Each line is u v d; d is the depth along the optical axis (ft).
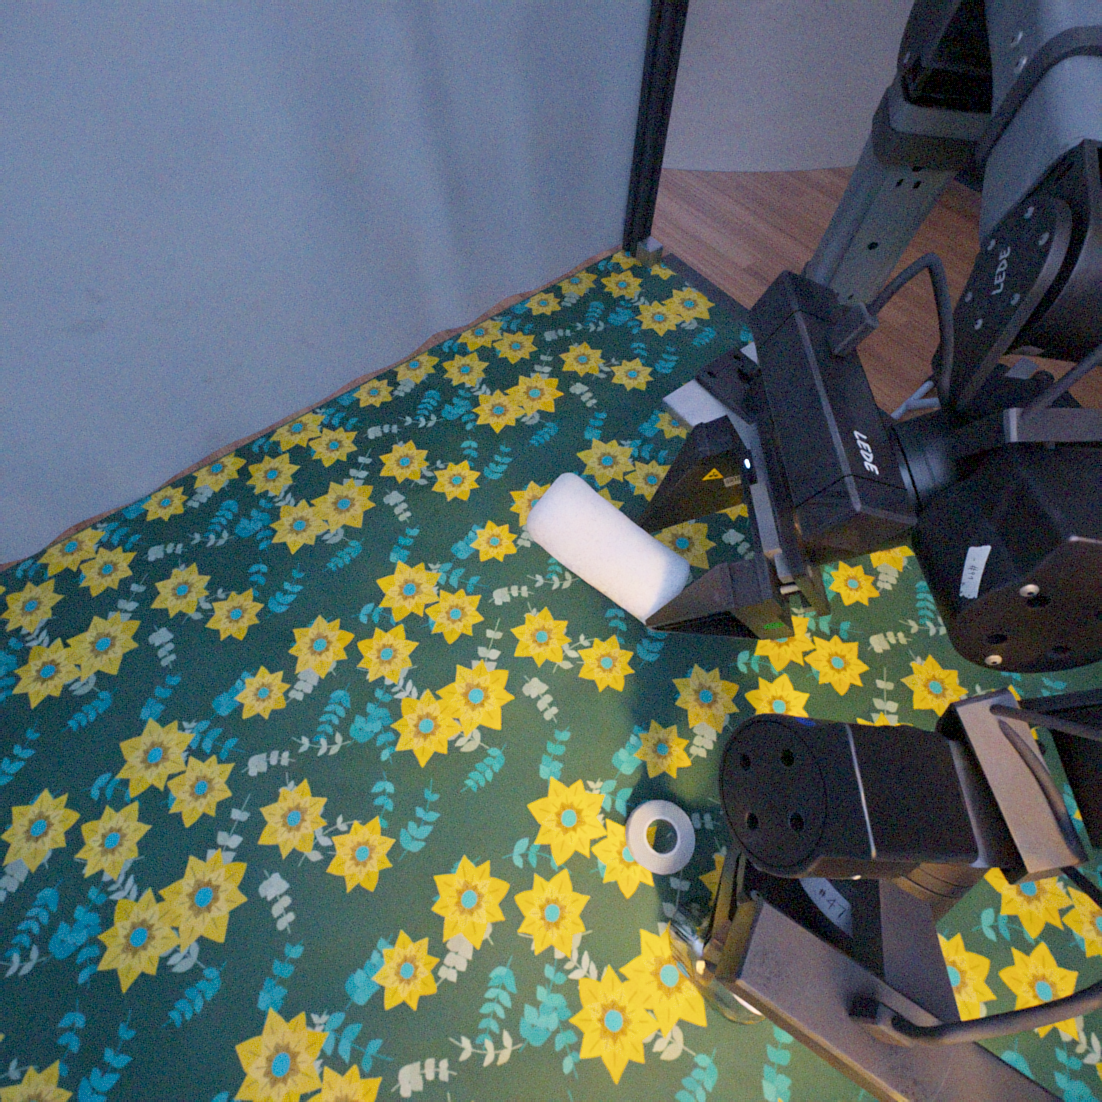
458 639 1.816
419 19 1.554
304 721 1.699
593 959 1.422
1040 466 0.637
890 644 1.800
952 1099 0.565
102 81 1.264
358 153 1.713
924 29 1.035
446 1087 1.309
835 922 0.825
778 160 7.438
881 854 0.571
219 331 1.827
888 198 1.287
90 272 1.496
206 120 1.436
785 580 0.881
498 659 1.785
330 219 1.776
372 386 2.323
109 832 1.561
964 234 6.698
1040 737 1.664
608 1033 1.353
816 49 8.885
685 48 8.918
